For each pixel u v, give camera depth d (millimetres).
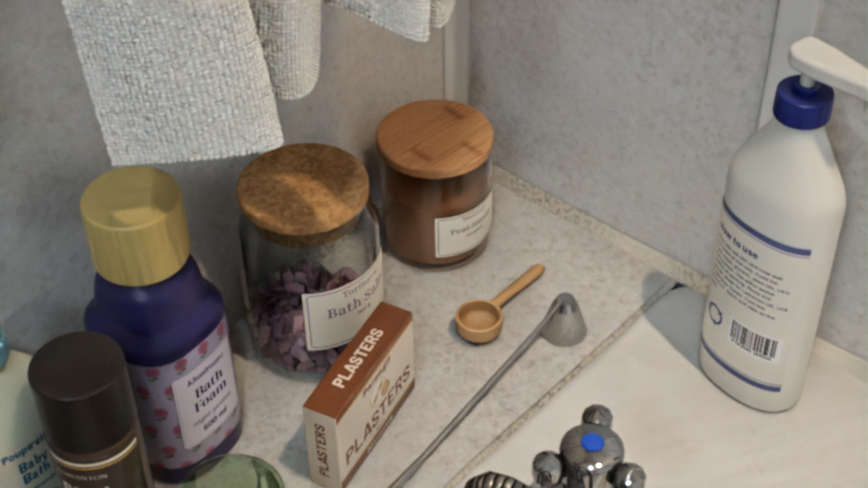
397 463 876
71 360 719
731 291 862
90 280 854
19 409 752
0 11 714
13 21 723
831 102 766
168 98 595
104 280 786
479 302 958
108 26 568
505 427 897
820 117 767
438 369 935
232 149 621
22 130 760
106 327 798
